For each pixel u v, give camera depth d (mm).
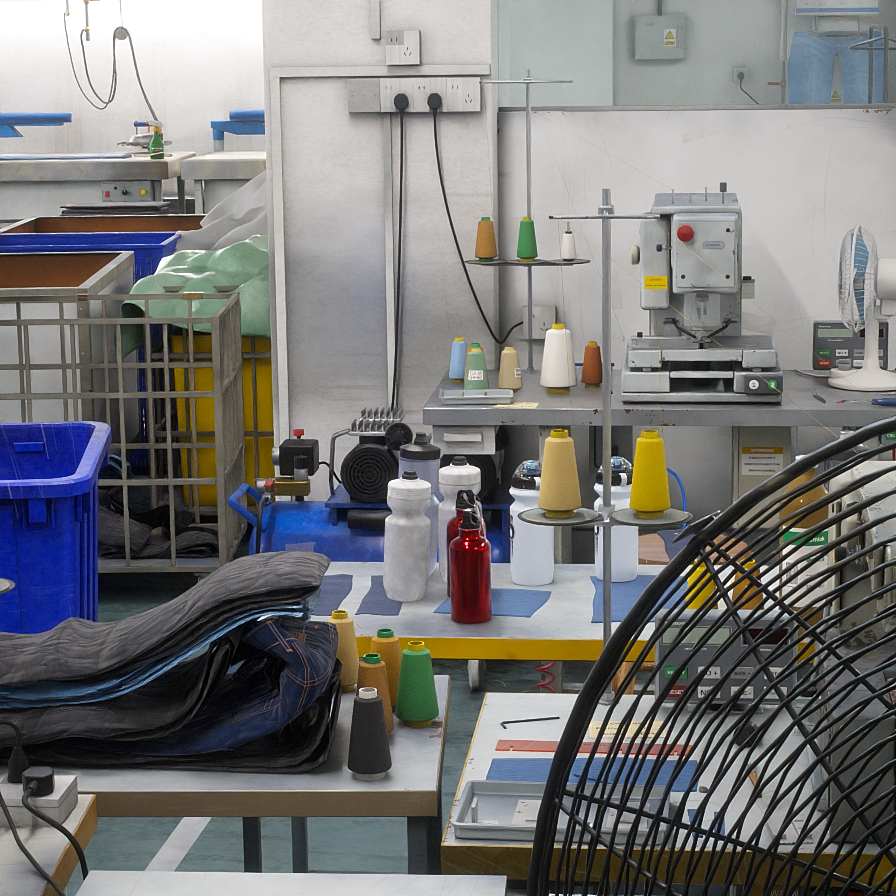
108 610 6679
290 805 2859
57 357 7285
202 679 2927
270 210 6110
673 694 3103
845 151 6077
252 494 6063
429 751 2999
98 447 4951
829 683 1446
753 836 1363
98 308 7485
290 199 6099
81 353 7280
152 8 14348
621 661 1449
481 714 3121
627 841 1435
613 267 6196
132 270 8311
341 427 6200
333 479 6229
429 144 6035
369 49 6005
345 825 4892
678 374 5487
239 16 14302
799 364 6194
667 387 5495
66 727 2920
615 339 6232
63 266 8337
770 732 3022
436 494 5904
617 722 3072
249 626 3037
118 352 6542
